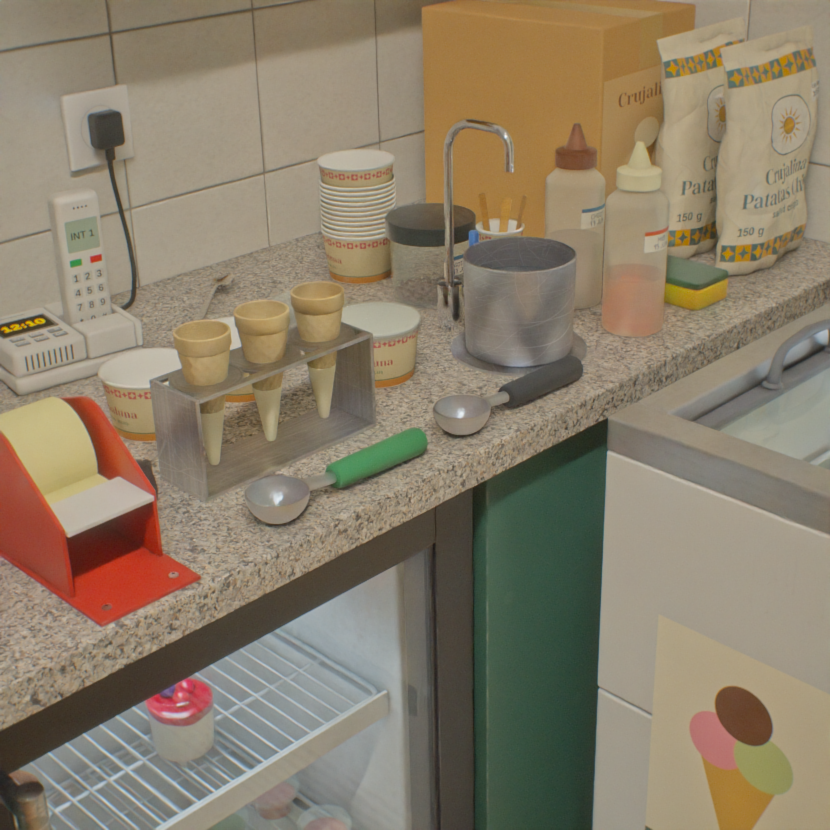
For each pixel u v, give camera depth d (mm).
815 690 1183
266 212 1762
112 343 1401
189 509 1146
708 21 1761
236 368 1174
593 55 1604
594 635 1509
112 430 1061
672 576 1262
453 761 1401
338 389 1299
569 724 1526
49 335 1376
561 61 1637
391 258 1563
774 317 1548
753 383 1358
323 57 1752
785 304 1558
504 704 1419
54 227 1377
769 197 1587
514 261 1458
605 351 1431
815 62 1608
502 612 1368
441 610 1311
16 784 971
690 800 1340
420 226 1520
